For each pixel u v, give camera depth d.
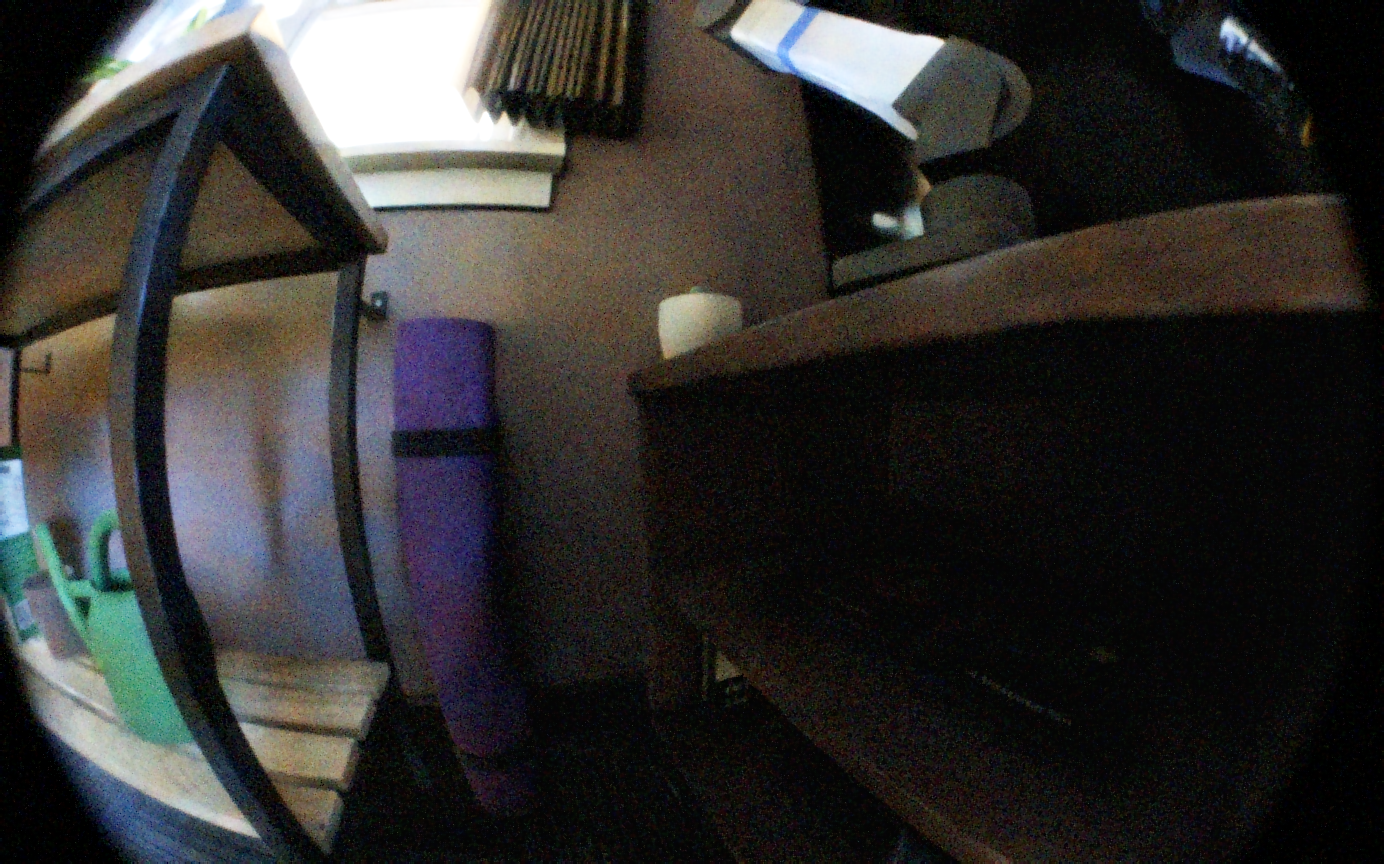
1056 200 0.182
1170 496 0.219
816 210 0.697
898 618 0.258
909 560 0.372
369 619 0.338
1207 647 0.098
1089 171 0.150
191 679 0.071
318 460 0.404
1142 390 0.164
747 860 0.216
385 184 0.401
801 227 0.683
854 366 0.166
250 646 0.339
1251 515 0.119
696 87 0.587
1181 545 0.199
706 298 0.352
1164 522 0.223
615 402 0.566
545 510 0.534
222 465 0.333
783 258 0.668
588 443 0.554
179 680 0.065
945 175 0.148
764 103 0.645
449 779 0.391
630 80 0.513
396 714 0.344
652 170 0.567
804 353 0.160
